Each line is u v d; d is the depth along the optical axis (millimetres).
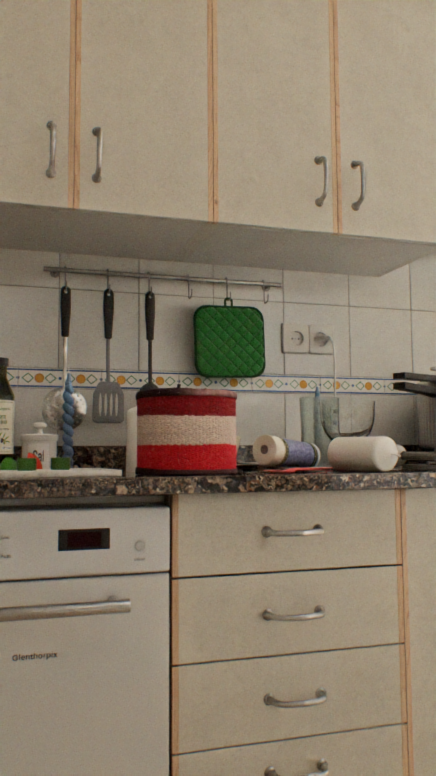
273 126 1628
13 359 1734
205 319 1828
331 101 1680
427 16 1786
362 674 1320
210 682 1233
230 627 1252
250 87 1620
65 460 1284
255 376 1857
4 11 1466
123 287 1833
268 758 1252
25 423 1729
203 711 1225
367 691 1320
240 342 1851
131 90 1533
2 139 1441
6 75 1455
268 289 1950
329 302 2008
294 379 1953
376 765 1312
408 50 1760
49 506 1228
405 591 1361
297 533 1257
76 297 1794
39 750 1138
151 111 1543
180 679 1218
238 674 1249
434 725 1355
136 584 1208
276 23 1655
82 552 1182
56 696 1153
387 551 1358
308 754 1275
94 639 1179
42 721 1143
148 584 1214
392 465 1400
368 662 1326
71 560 1175
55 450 1657
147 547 1215
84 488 1167
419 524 1384
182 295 1879
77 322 1789
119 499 1256
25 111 1460
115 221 1553
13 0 1473
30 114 1463
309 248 1768
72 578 1180
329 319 2003
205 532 1254
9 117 1449
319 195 1648
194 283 1892
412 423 2054
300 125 1650
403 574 1363
